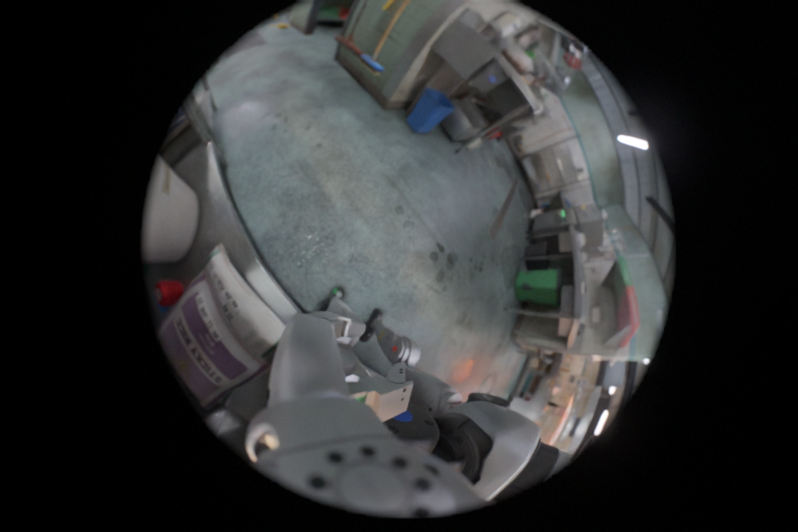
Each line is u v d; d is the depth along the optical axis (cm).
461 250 112.6
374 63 53.1
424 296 89.7
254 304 27.1
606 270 102.2
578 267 102.0
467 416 8.9
